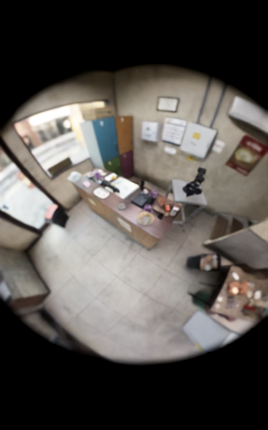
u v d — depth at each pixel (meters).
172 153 1.620
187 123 1.026
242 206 1.451
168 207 1.103
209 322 0.684
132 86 0.775
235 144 0.856
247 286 0.684
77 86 0.530
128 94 0.936
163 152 1.717
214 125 0.835
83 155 3.779
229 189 1.435
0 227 0.828
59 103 0.606
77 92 0.618
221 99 0.473
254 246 0.889
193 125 0.938
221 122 0.744
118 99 1.078
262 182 0.915
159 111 1.054
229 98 0.420
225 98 0.448
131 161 2.294
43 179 1.249
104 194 1.062
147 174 2.488
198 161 1.451
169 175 2.105
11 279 0.623
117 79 0.687
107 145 1.457
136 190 1.287
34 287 0.883
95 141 1.262
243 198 1.339
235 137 0.784
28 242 1.460
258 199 1.124
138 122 1.400
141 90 0.810
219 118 0.715
